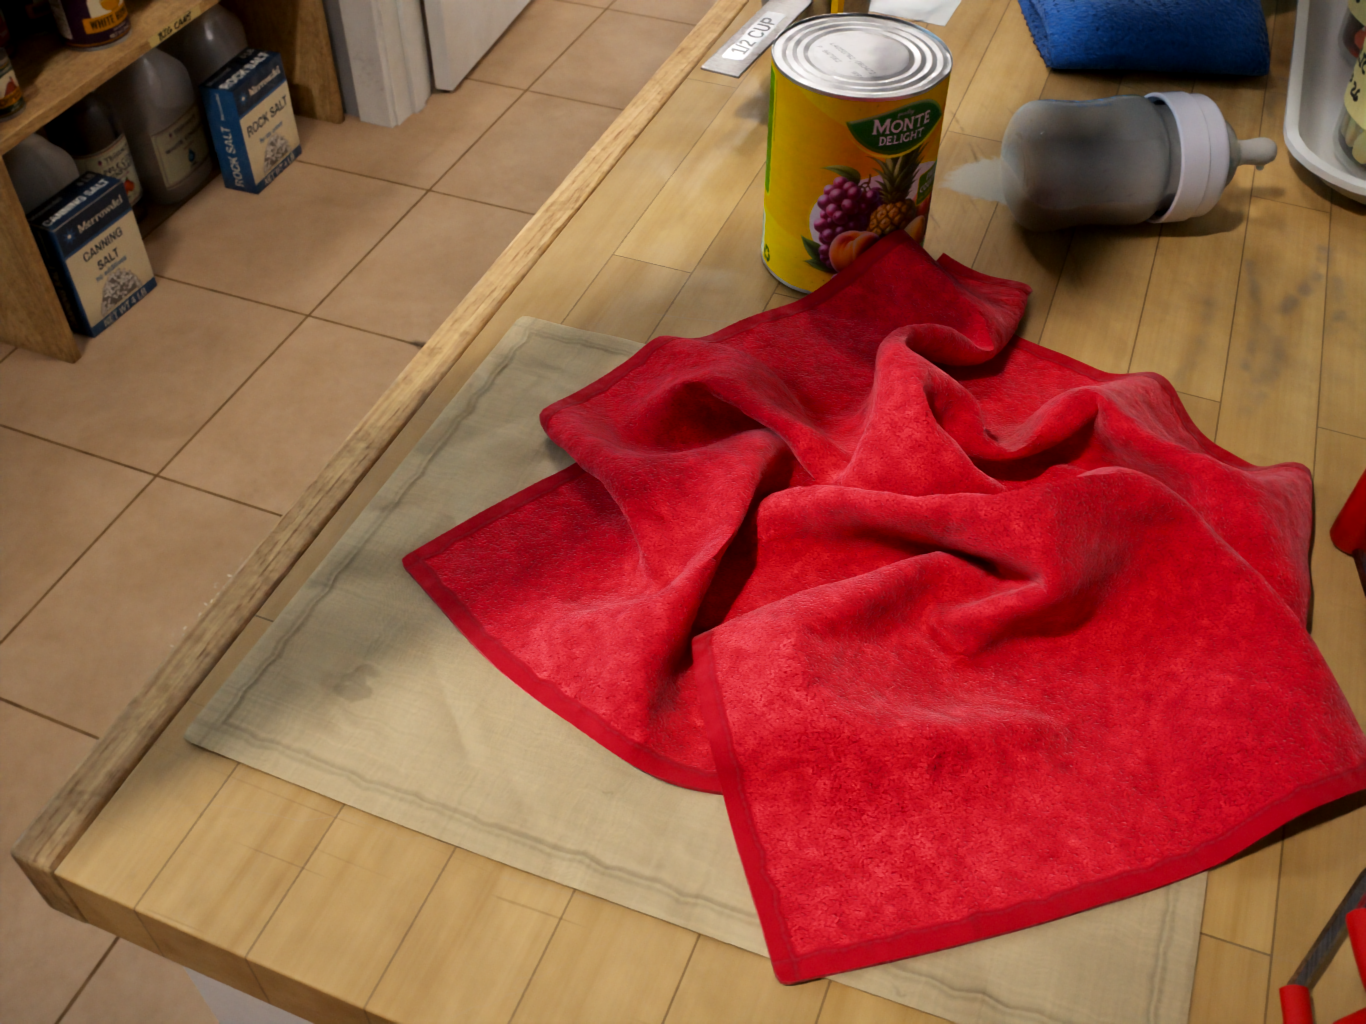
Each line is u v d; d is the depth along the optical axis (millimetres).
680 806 411
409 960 376
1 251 1796
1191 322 587
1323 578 481
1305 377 561
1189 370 564
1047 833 402
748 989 371
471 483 509
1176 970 373
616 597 465
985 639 442
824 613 432
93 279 1921
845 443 509
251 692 439
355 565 480
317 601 468
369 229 2163
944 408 493
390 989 370
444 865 398
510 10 2643
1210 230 638
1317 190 666
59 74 1803
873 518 451
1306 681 418
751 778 406
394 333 1973
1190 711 423
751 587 470
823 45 551
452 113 2427
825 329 575
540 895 391
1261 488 468
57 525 1692
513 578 472
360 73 2328
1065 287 604
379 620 461
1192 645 436
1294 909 388
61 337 1883
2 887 1334
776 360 558
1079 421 494
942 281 554
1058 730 426
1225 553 438
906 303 568
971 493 433
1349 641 460
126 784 416
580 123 2404
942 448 469
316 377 1901
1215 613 438
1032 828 403
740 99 721
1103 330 582
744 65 670
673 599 435
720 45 766
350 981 371
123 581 1627
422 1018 364
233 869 395
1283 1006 356
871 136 532
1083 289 603
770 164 574
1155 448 481
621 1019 365
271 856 399
